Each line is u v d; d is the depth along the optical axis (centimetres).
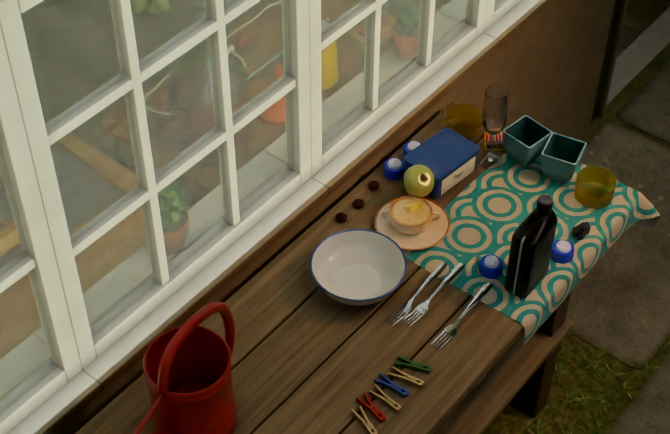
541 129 292.6
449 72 315.8
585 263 274.4
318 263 267.7
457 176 287.8
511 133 293.7
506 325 259.6
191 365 240.5
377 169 293.9
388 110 303.4
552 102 383.0
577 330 361.5
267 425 241.1
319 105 274.6
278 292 265.8
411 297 265.0
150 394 228.7
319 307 262.8
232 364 251.8
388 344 255.7
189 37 226.6
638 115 431.1
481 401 299.1
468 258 273.2
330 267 269.5
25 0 187.1
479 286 267.3
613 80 445.1
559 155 293.2
